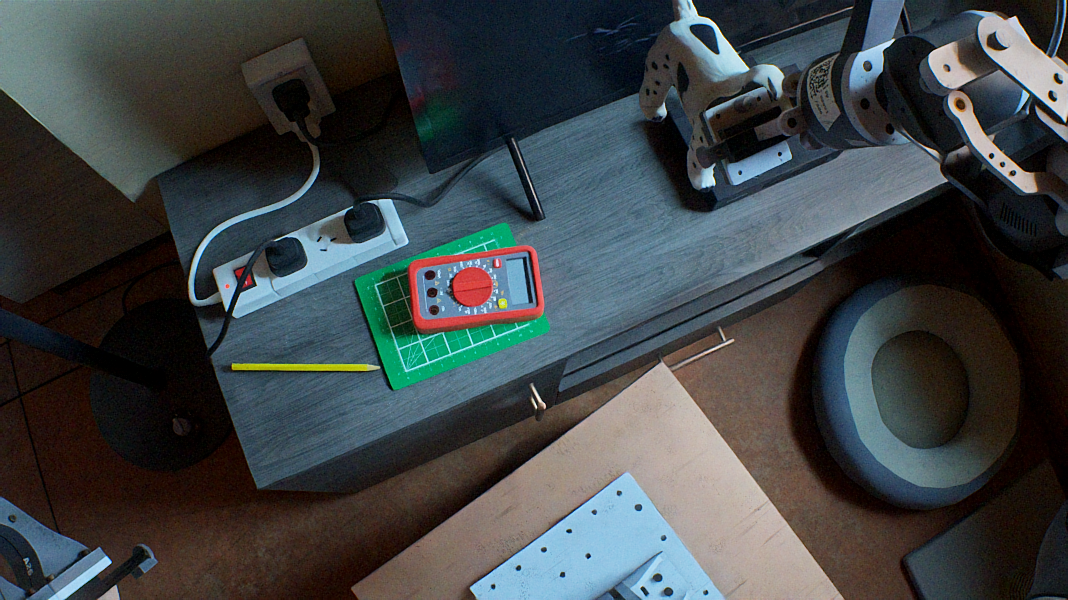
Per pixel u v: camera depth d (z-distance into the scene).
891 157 0.892
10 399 1.365
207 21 0.694
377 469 1.078
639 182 0.881
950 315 1.297
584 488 0.872
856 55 0.367
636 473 0.876
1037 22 0.998
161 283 1.424
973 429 1.263
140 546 0.389
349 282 0.853
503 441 1.353
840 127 0.390
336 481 1.013
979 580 1.253
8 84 0.624
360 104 0.907
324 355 0.833
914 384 1.345
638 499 0.859
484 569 0.850
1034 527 1.274
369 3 0.784
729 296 1.161
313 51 0.818
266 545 1.305
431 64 0.633
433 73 0.648
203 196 0.879
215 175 0.886
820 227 0.869
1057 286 1.190
